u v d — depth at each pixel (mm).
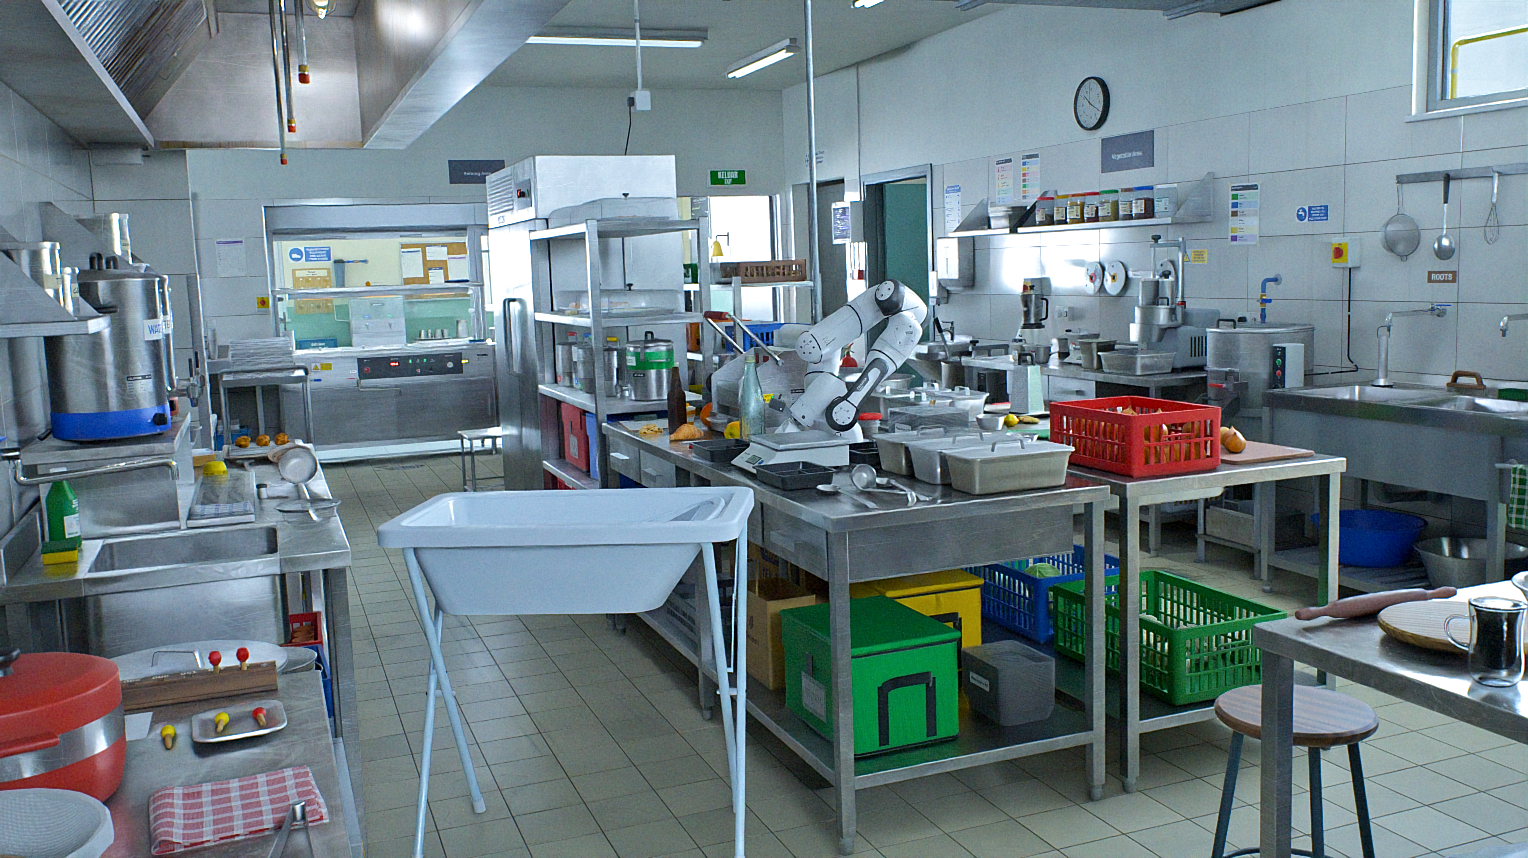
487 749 4010
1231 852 2729
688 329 7746
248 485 3738
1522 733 1754
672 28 8400
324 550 2911
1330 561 3685
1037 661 3585
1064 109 7640
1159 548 6371
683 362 6621
